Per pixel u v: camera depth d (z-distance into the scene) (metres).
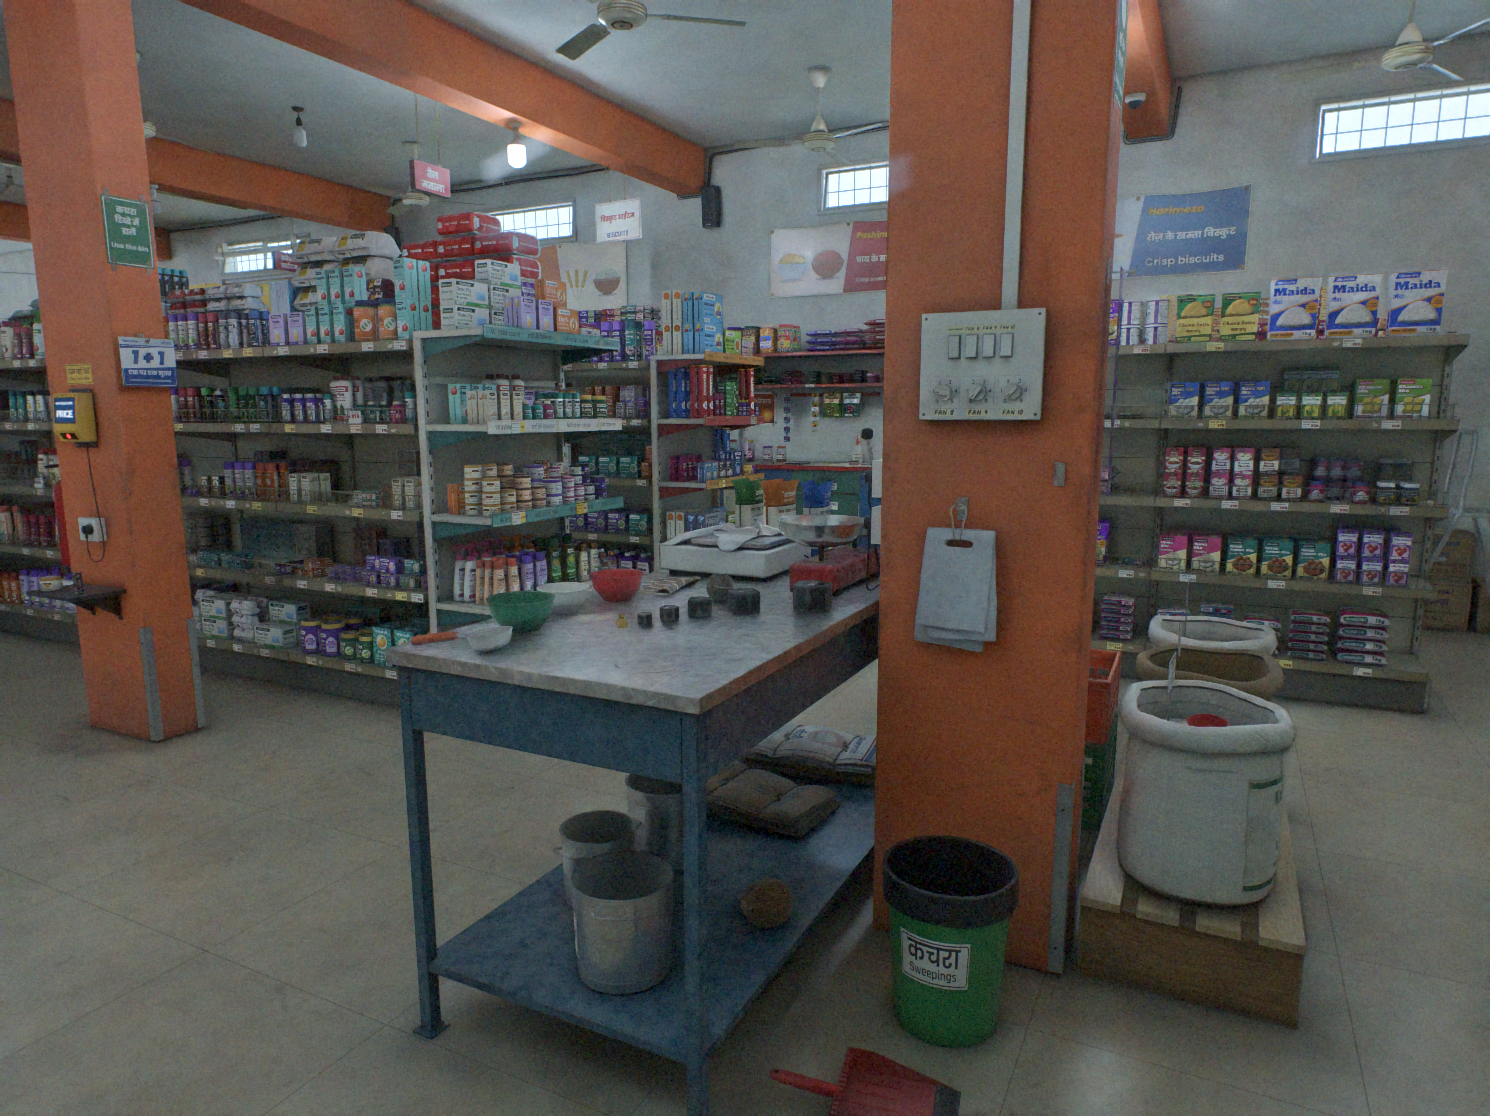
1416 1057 1.856
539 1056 1.870
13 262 12.114
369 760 3.461
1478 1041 1.902
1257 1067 1.830
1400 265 5.524
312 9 4.271
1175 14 4.946
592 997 1.799
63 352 3.551
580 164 7.908
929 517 2.104
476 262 3.803
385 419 3.957
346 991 2.083
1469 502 5.539
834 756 2.856
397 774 3.326
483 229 4.358
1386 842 2.774
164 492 3.609
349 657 4.163
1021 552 2.022
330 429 3.962
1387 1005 2.018
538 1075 1.817
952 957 1.841
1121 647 4.419
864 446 7.204
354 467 4.541
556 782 3.248
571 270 8.189
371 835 2.849
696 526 5.442
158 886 2.548
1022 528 2.014
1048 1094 1.761
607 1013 1.751
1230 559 4.193
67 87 3.302
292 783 3.250
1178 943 2.021
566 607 2.096
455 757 3.487
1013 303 1.940
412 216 8.933
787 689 1.839
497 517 3.649
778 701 1.804
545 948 1.963
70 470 3.645
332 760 3.463
